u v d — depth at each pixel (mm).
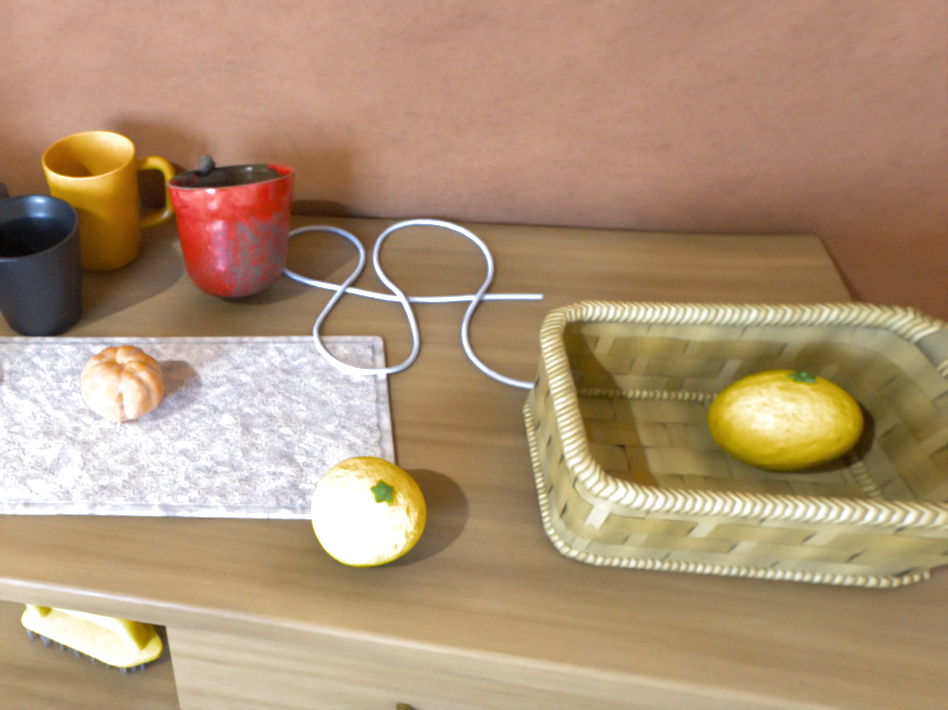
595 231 651
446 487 492
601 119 593
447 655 425
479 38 567
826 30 538
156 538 484
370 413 533
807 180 602
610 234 647
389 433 520
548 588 441
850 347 476
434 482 496
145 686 787
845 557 413
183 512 489
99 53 635
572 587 440
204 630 467
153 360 533
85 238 641
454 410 534
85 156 656
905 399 452
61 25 624
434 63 587
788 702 392
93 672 802
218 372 572
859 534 394
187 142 678
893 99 563
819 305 463
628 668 408
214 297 636
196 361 581
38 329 606
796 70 553
